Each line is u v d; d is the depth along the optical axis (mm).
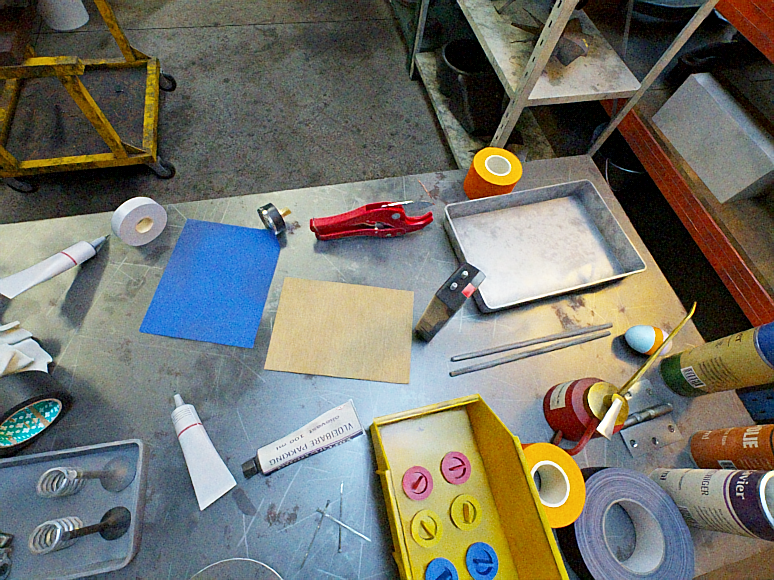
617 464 519
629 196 1915
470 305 607
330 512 463
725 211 1351
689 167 1437
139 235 581
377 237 650
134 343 533
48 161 1490
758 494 372
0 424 407
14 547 419
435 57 2018
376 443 457
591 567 423
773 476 376
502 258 652
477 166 659
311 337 556
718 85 1354
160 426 489
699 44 1838
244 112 1937
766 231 1325
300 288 590
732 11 1194
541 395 552
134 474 458
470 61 1956
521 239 674
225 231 627
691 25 1107
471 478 491
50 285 560
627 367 584
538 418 537
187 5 2298
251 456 483
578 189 720
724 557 480
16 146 1545
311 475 479
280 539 447
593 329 600
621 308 630
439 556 450
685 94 1402
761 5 1122
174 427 490
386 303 592
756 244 1294
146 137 1589
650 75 1249
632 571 425
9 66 1145
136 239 581
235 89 2007
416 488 459
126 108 1692
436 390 542
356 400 525
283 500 465
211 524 447
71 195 1622
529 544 406
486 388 549
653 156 1536
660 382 578
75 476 380
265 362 534
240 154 1809
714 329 1611
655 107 1584
